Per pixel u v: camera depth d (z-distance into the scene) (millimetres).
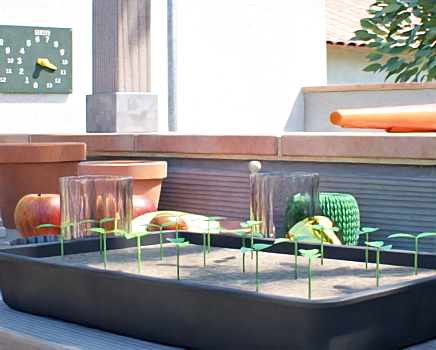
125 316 635
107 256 773
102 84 1581
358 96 5342
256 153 1217
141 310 622
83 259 756
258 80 5391
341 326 537
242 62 5306
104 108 1568
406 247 1042
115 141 1422
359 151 1098
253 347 560
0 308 743
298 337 533
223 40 5208
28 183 1303
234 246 830
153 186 1223
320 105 5544
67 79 4540
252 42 5350
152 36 4889
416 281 577
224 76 5223
